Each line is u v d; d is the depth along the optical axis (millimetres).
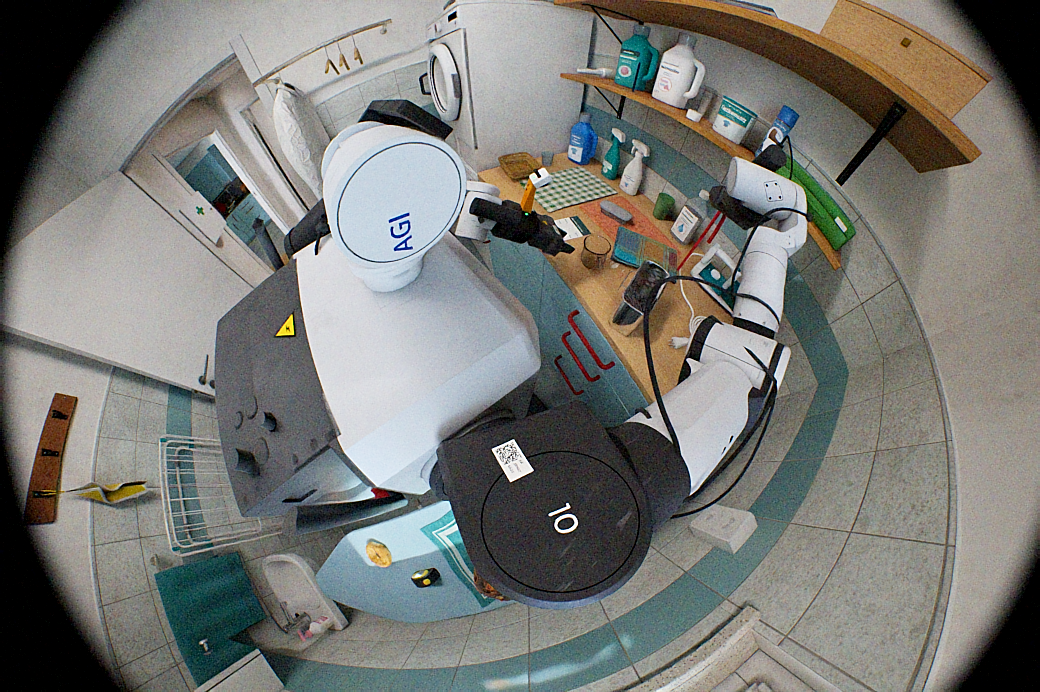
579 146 870
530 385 185
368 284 147
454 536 485
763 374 182
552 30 351
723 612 144
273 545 429
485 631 335
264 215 2090
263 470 70
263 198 1130
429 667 172
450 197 99
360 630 283
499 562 78
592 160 998
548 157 987
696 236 795
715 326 247
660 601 264
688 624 164
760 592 129
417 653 222
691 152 573
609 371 759
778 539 201
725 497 472
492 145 831
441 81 604
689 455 138
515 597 67
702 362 251
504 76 524
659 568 378
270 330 112
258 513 59
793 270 464
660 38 265
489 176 906
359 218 72
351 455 101
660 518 118
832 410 323
